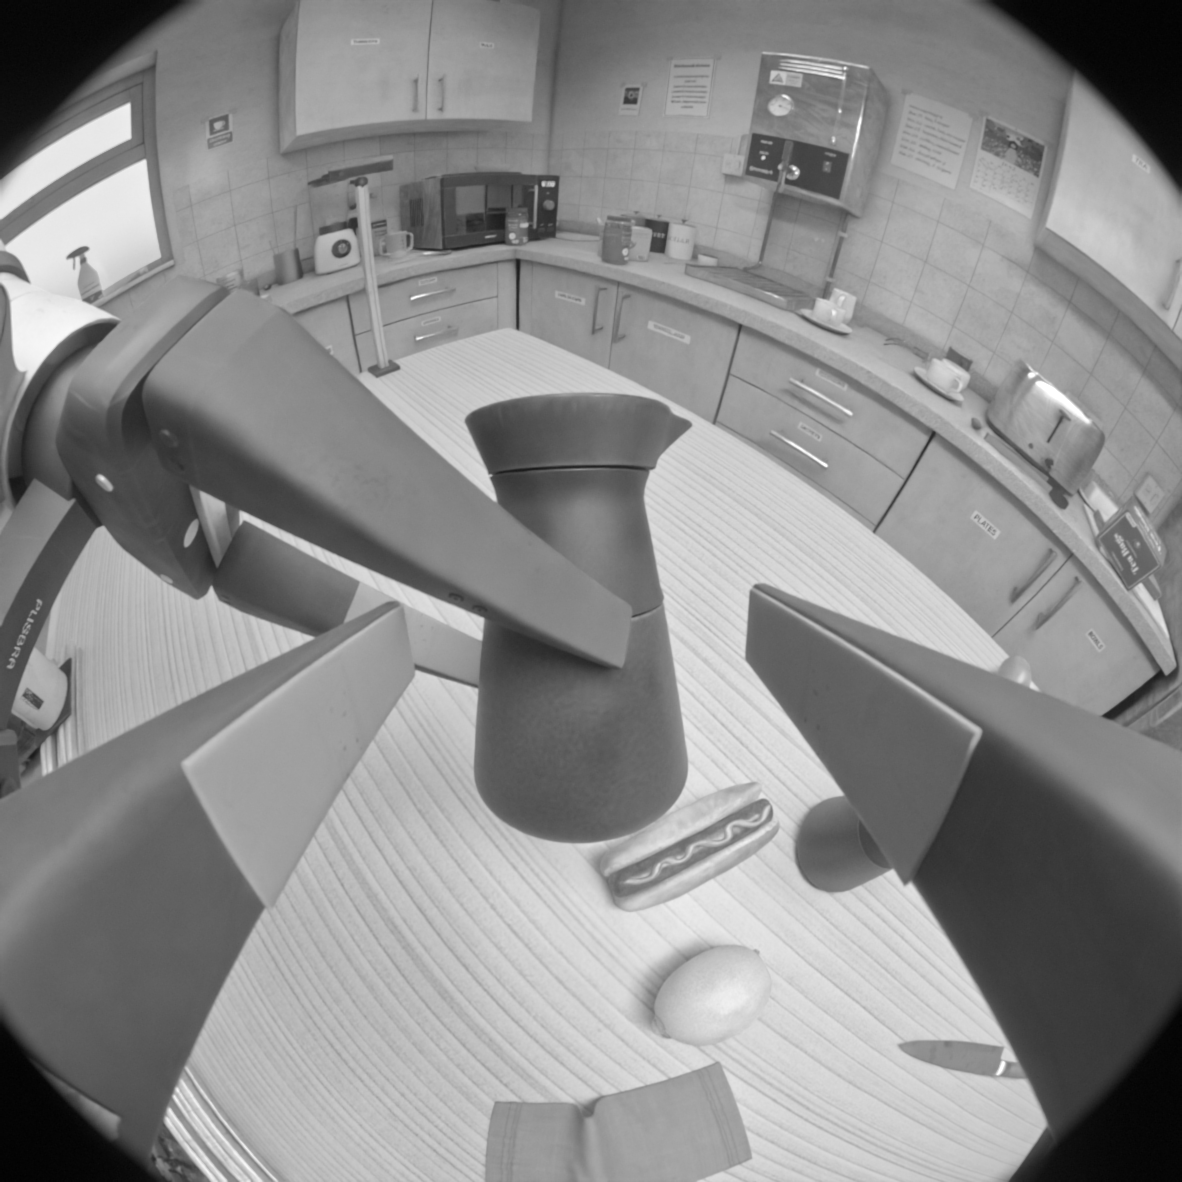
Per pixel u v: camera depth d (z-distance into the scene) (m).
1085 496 0.587
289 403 0.061
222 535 0.122
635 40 0.685
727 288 0.959
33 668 0.220
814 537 0.582
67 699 0.272
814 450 0.916
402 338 1.173
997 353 0.742
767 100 0.584
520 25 0.560
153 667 0.365
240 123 0.482
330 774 0.060
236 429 0.053
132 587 0.430
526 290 1.290
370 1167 0.100
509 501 0.142
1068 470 0.522
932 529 0.769
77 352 0.051
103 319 0.054
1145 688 0.382
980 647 0.483
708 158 0.981
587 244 1.298
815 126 0.570
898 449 0.748
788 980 0.250
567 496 0.133
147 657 0.371
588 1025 0.230
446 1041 0.209
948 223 0.612
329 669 0.065
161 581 0.443
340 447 0.070
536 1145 0.147
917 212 0.660
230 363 0.050
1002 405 0.611
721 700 0.419
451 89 0.710
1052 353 0.590
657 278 0.924
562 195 1.487
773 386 0.903
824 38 0.358
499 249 1.148
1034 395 0.521
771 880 0.310
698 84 0.751
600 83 0.930
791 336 0.771
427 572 0.087
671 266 1.093
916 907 0.278
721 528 0.572
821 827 0.303
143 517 0.069
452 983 0.243
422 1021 0.217
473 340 0.945
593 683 0.138
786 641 0.081
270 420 0.058
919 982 0.225
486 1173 0.120
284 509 0.070
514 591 0.104
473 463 0.620
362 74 0.501
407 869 0.298
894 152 0.563
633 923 0.288
